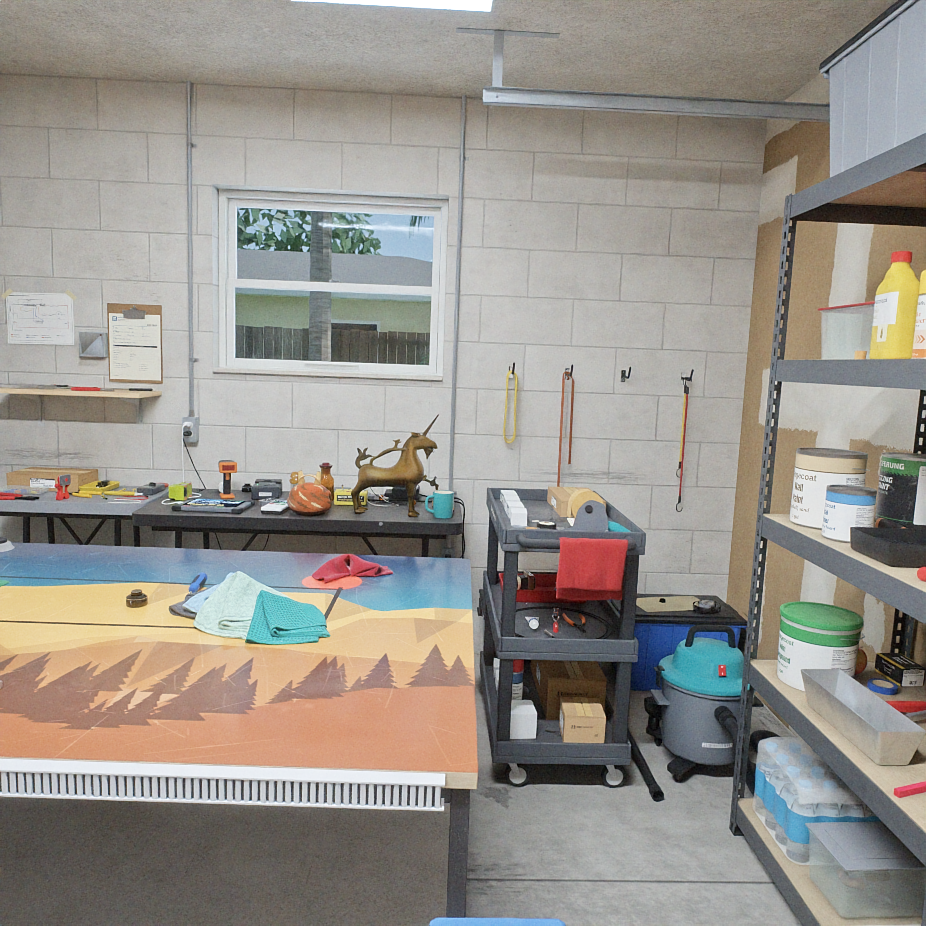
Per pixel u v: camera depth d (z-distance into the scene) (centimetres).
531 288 334.6
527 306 335.6
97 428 336.0
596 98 260.9
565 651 232.9
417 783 115.1
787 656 201.6
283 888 160.8
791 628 199.9
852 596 250.1
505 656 232.4
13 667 150.3
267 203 339.3
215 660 157.5
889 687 199.2
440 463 343.4
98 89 317.6
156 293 329.3
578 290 335.4
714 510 350.7
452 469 342.1
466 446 342.8
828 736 174.1
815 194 187.1
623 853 213.0
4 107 317.3
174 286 329.2
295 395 337.1
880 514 200.9
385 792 115.5
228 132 321.7
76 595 195.5
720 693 242.7
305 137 323.0
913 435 220.9
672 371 341.6
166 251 327.1
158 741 123.9
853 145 181.8
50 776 115.2
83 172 321.7
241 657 159.6
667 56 273.7
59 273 326.8
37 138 319.3
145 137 320.8
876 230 243.2
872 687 200.4
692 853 214.2
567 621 261.0
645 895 196.4
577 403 342.0
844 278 261.5
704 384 342.9
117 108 318.9
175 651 161.4
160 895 157.3
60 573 214.0
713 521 351.4
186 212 325.3
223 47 280.8
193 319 331.3
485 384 339.4
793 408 295.8
